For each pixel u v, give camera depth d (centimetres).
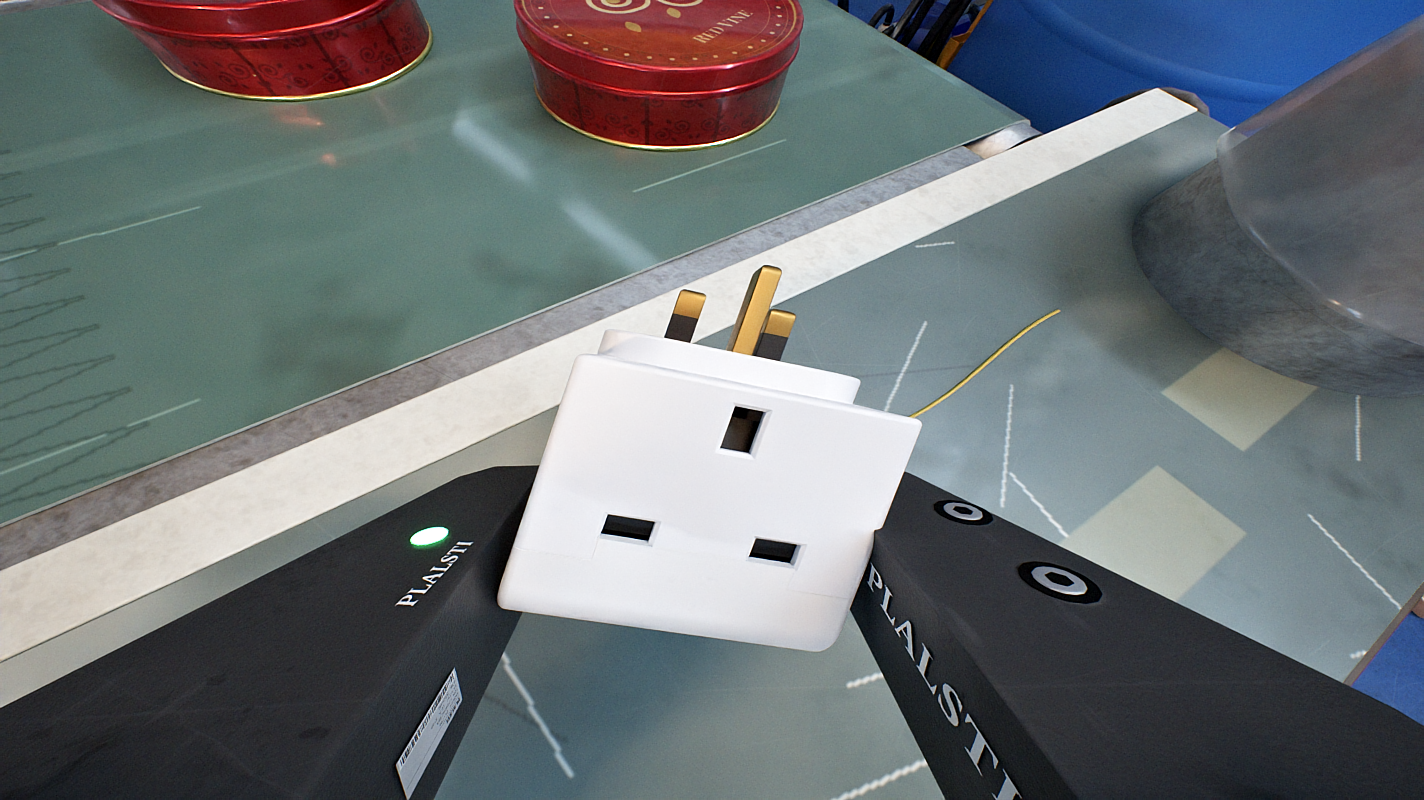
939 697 5.2
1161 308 26.7
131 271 23.4
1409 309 19.9
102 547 17.6
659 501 6.7
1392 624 20.0
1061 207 29.8
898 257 26.9
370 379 22.0
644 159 29.7
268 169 27.0
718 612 7.0
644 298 25.4
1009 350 24.6
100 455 19.5
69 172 25.9
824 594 7.1
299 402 21.1
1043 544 6.7
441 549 6.6
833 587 7.1
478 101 31.0
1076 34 59.8
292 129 28.6
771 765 16.1
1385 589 20.4
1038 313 25.9
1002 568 6.1
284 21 25.6
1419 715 84.6
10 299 22.3
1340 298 20.2
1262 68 54.2
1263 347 24.5
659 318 23.9
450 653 5.6
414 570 6.1
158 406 20.5
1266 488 22.2
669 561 6.8
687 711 16.6
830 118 32.9
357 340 22.7
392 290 24.0
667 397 6.6
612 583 6.8
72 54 30.1
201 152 27.2
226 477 19.0
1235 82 56.0
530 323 24.2
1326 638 19.4
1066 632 5.0
